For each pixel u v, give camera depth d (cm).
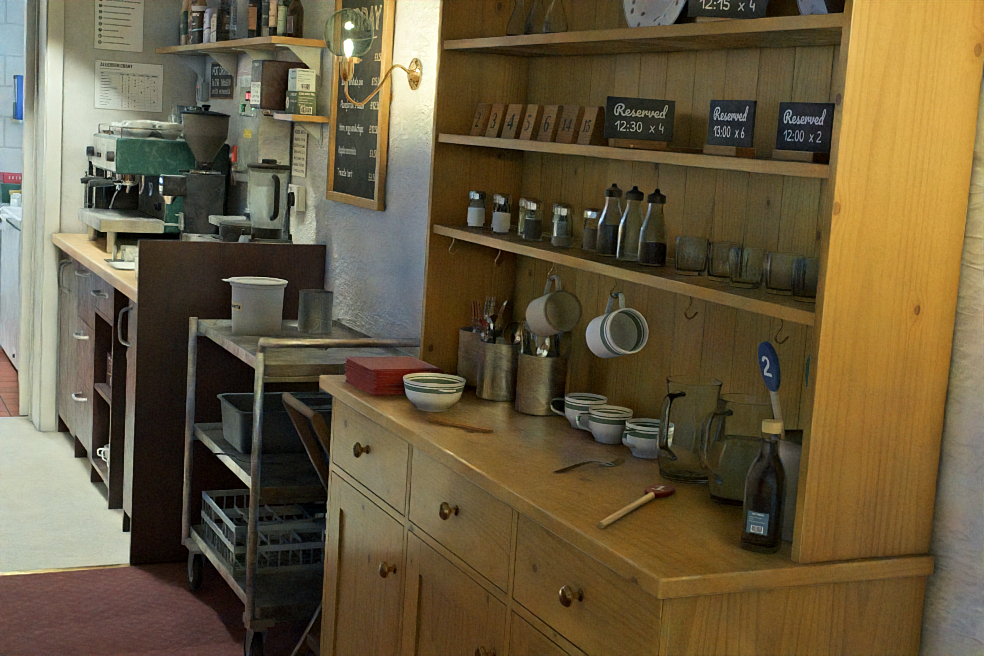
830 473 206.7
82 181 596.4
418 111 407.3
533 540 237.6
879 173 202.0
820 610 209.8
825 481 206.5
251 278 439.2
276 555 428.5
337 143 469.4
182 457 473.1
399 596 293.8
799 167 207.9
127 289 475.1
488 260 342.2
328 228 481.2
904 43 200.3
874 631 214.8
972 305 209.5
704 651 202.3
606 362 304.8
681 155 236.8
